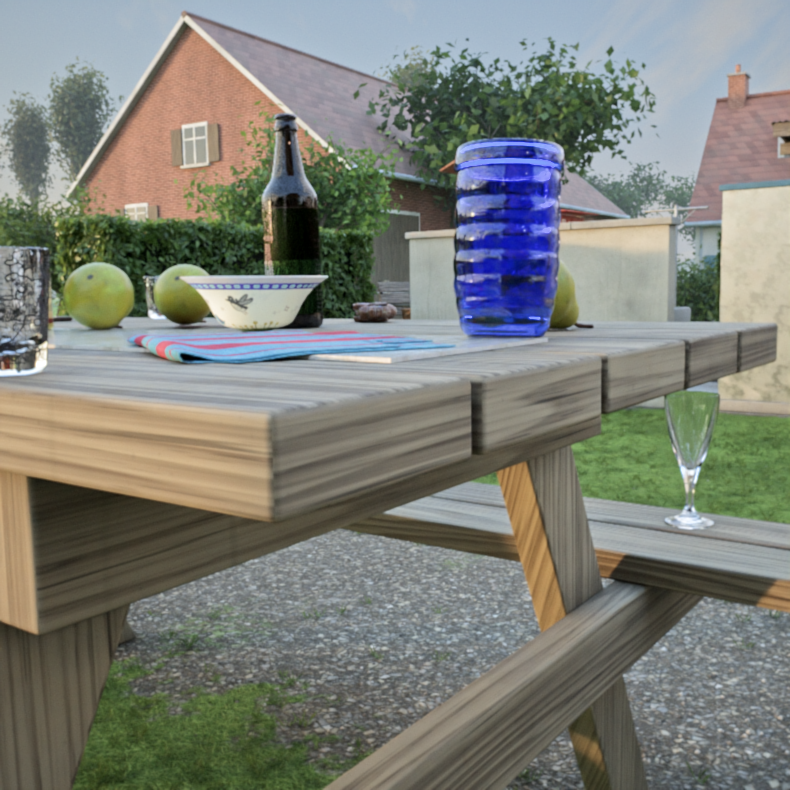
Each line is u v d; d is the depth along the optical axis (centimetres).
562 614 103.7
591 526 125.1
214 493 31.8
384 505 65.1
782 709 164.1
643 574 111.5
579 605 106.0
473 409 41.5
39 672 47.9
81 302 89.6
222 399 33.4
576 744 116.7
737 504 314.9
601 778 117.9
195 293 99.6
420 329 86.6
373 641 199.2
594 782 119.3
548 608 104.4
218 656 192.6
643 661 186.0
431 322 102.6
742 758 147.6
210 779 144.2
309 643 198.7
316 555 264.1
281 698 172.3
